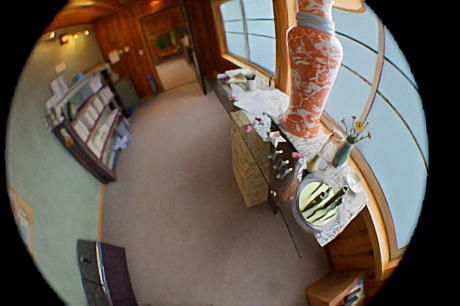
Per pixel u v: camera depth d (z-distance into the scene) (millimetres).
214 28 1840
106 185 1644
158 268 952
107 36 1509
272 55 1102
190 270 940
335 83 580
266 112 849
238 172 1231
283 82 954
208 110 2272
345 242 551
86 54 1226
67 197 843
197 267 956
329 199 411
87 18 631
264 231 1083
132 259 999
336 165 529
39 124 492
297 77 488
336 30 320
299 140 676
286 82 932
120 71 2317
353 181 442
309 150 627
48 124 643
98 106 1547
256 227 1121
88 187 1284
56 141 808
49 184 602
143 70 2544
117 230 1213
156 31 4351
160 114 2471
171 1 1457
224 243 1076
